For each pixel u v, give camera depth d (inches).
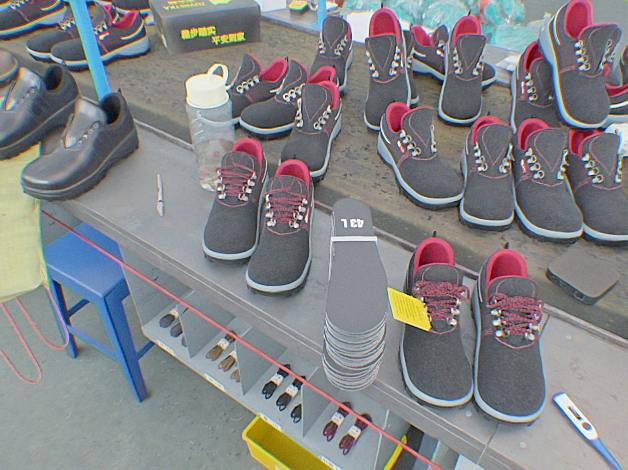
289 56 65.79
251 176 38.15
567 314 33.61
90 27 45.13
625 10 173.85
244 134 51.00
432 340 29.08
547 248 39.11
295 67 48.81
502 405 26.76
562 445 27.37
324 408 45.19
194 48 66.05
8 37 67.90
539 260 38.10
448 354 28.45
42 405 60.61
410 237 39.79
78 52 59.99
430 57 59.41
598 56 41.43
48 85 50.74
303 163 38.98
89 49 45.93
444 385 27.25
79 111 42.84
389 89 49.91
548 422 28.35
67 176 41.17
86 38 45.27
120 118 45.29
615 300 35.24
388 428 35.87
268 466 54.72
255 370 46.18
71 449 56.69
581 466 26.54
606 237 37.88
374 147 49.60
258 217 39.43
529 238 39.95
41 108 47.61
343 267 28.89
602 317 34.08
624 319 33.98
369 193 43.99
